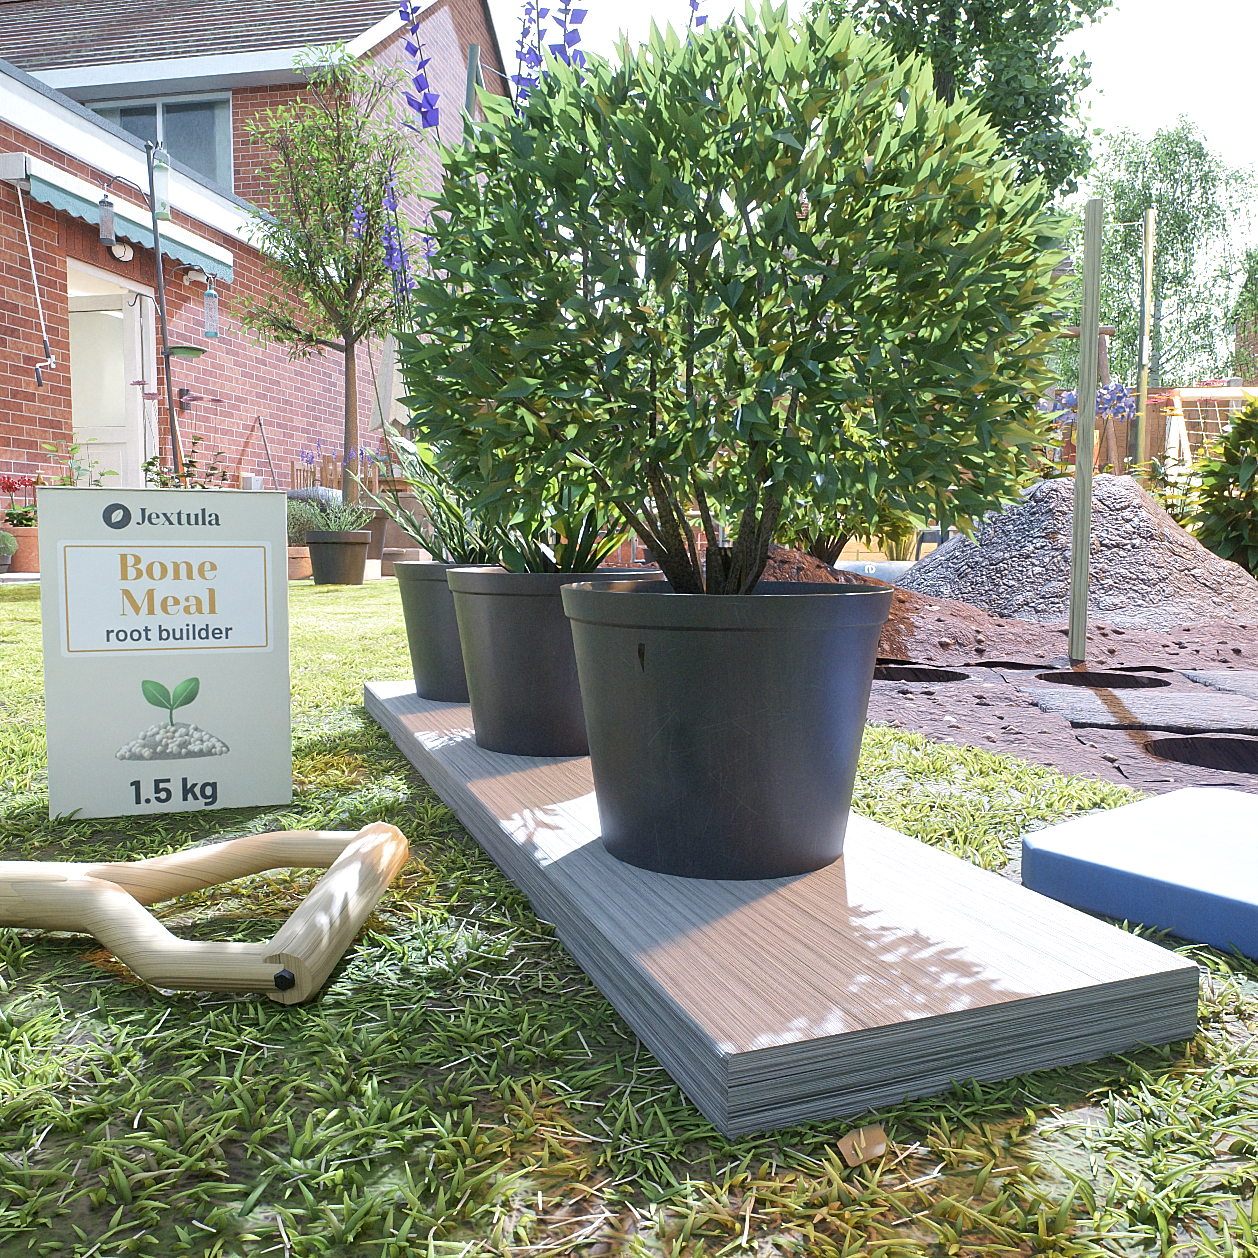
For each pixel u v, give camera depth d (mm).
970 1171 347
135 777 782
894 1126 374
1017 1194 335
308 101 10905
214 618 792
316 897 503
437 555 1170
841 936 468
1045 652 1915
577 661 593
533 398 510
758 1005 398
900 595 2223
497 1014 447
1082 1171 348
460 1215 323
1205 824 666
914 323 432
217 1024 449
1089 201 1801
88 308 7855
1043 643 1957
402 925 565
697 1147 360
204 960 463
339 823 767
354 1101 379
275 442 9495
